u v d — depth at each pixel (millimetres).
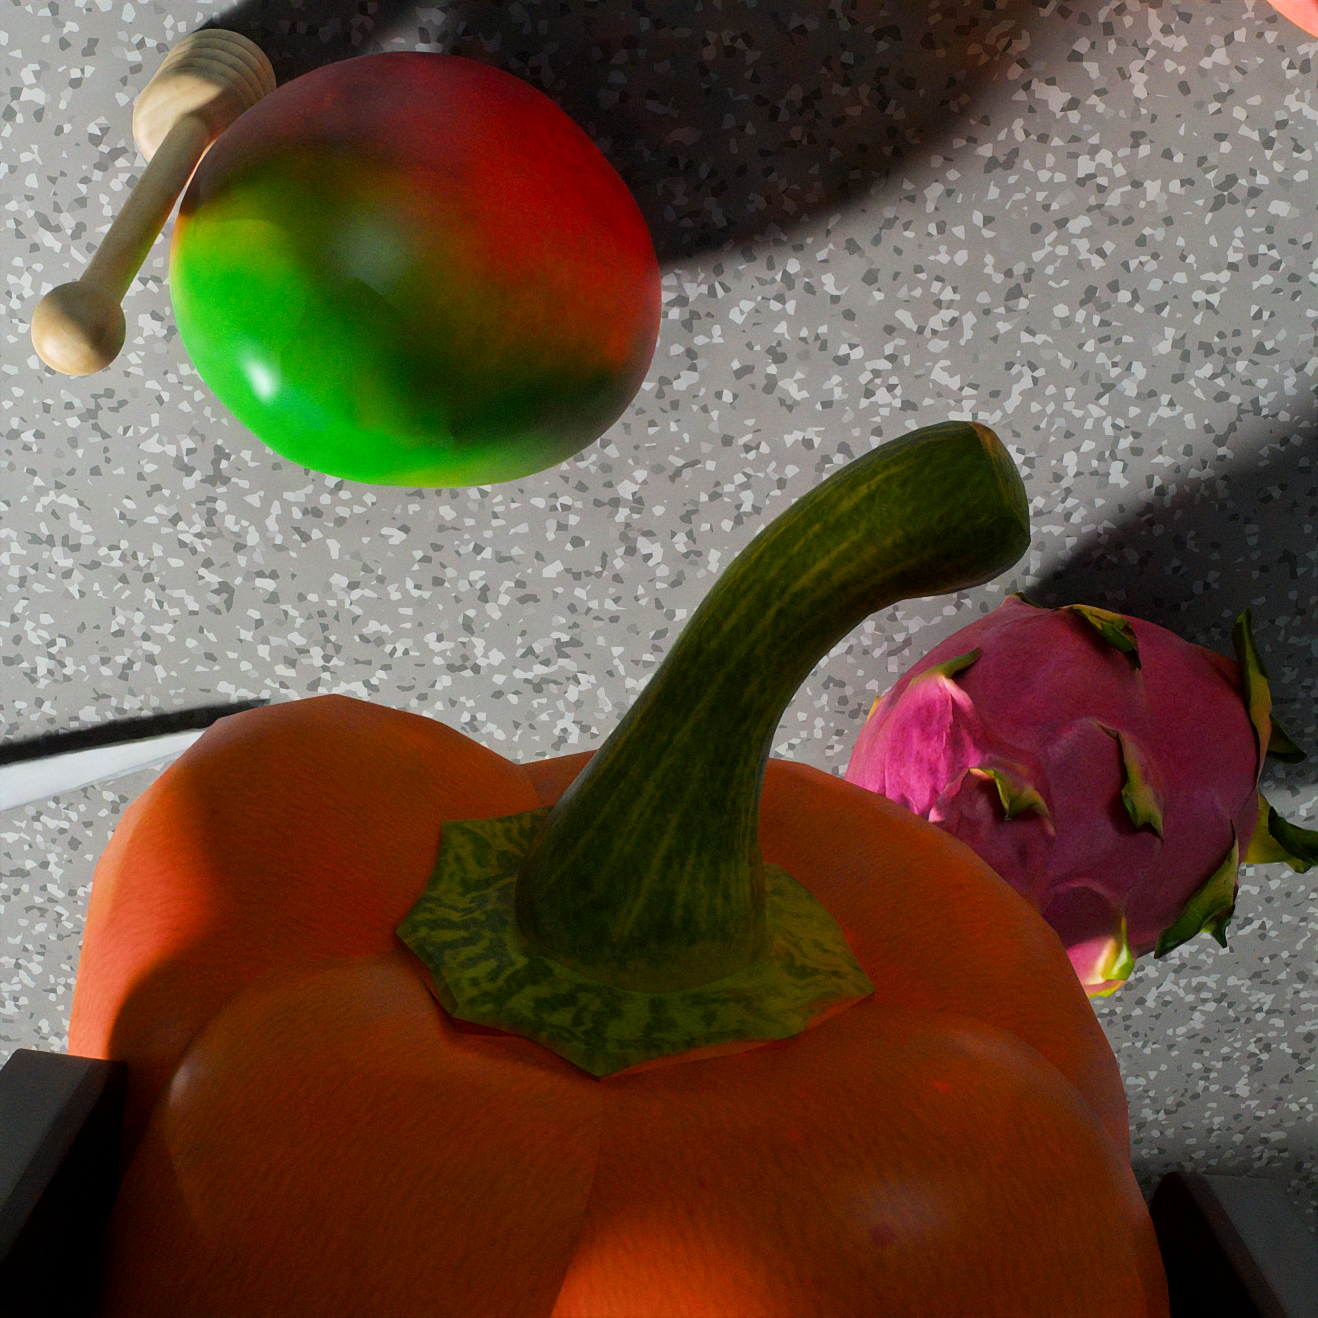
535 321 290
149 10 331
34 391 373
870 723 361
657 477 384
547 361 293
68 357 247
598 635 405
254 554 394
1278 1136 492
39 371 370
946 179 349
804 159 347
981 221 353
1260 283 360
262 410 280
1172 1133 491
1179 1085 481
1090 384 372
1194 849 345
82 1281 115
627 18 333
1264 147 344
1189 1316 116
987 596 399
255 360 274
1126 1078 479
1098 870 330
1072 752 332
